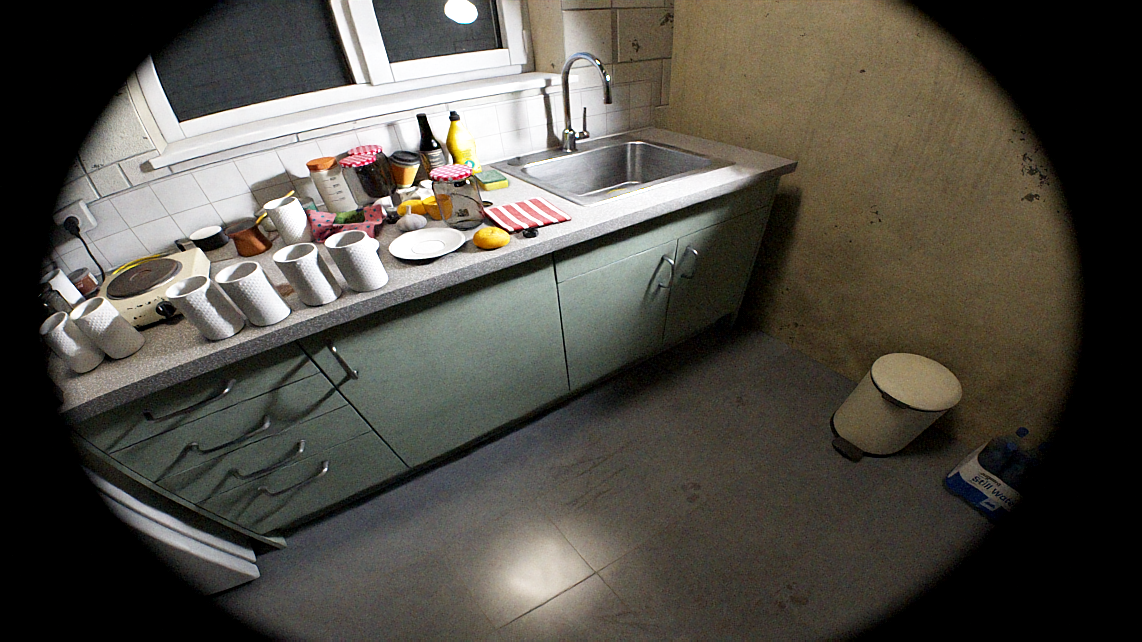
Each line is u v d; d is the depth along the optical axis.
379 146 1.089
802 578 1.021
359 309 0.767
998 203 0.924
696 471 1.323
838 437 1.336
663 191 1.085
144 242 0.956
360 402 0.964
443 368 1.041
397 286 0.790
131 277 0.759
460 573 1.098
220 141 0.917
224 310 0.669
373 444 1.079
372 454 1.102
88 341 0.628
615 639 0.938
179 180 0.923
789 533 1.131
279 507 1.034
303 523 1.227
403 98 1.125
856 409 1.263
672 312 1.480
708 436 1.428
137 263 0.947
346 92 1.154
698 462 1.349
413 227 0.953
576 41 1.242
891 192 1.135
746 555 1.092
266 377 0.789
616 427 1.482
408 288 0.796
